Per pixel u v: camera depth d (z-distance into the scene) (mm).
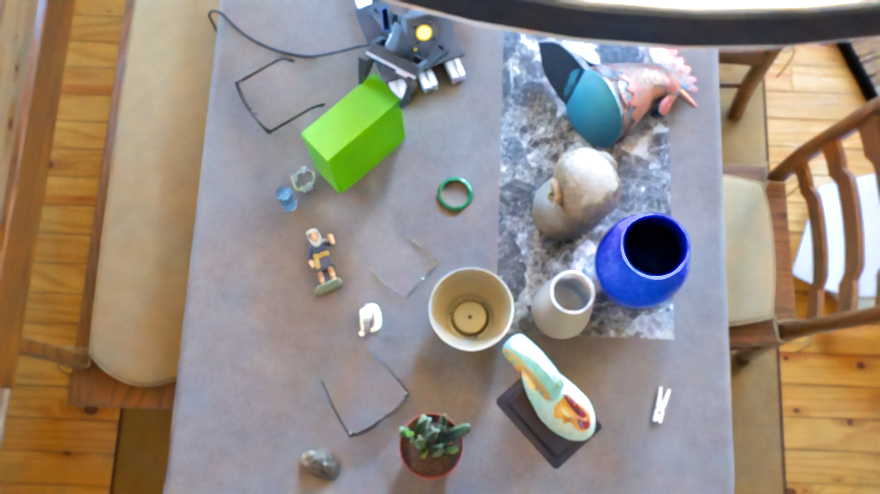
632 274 1661
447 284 1815
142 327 2128
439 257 1895
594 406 1814
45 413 2571
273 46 2021
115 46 2860
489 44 2018
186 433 1803
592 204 1669
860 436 2535
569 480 1778
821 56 2830
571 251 1895
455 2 478
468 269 1783
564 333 1787
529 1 461
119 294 2149
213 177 1939
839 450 2526
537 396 1629
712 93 1975
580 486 1775
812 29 471
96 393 2126
